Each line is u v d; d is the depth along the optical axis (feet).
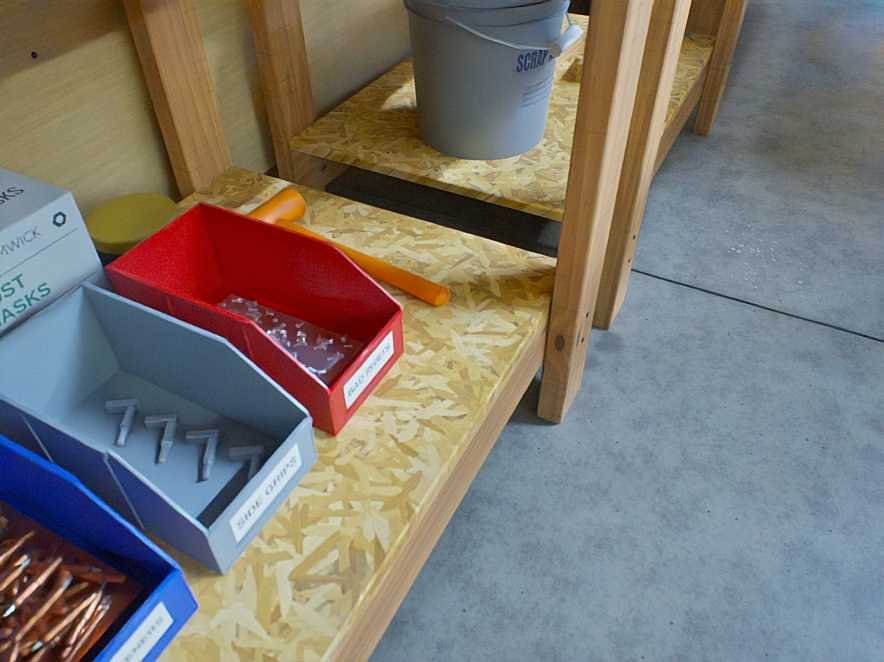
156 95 3.172
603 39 2.066
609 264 3.464
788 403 3.334
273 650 1.778
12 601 1.698
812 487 2.977
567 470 3.056
